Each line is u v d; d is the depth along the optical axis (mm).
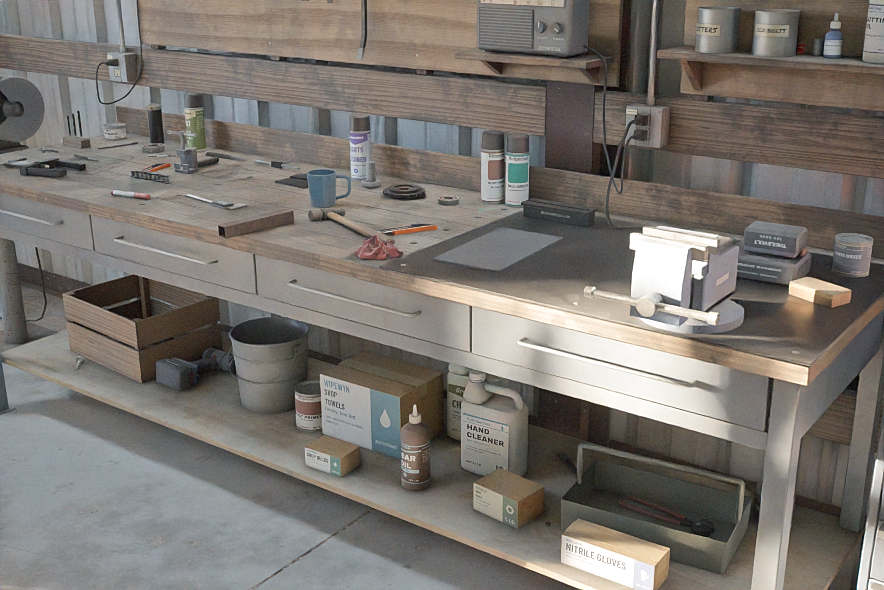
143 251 3038
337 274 2602
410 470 2863
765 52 2437
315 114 3782
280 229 2782
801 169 2809
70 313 3772
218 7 3615
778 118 2606
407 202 3041
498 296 2283
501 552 2608
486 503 2756
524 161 2938
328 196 2977
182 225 2847
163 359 3550
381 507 2821
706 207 2737
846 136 2522
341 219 2797
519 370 2355
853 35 2434
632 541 2501
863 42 2425
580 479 2755
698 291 2037
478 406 2897
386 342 2574
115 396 3474
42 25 4581
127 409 3407
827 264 2457
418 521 2752
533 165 3299
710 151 2733
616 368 2156
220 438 3187
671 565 2547
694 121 2737
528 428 3238
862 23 2415
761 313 2154
